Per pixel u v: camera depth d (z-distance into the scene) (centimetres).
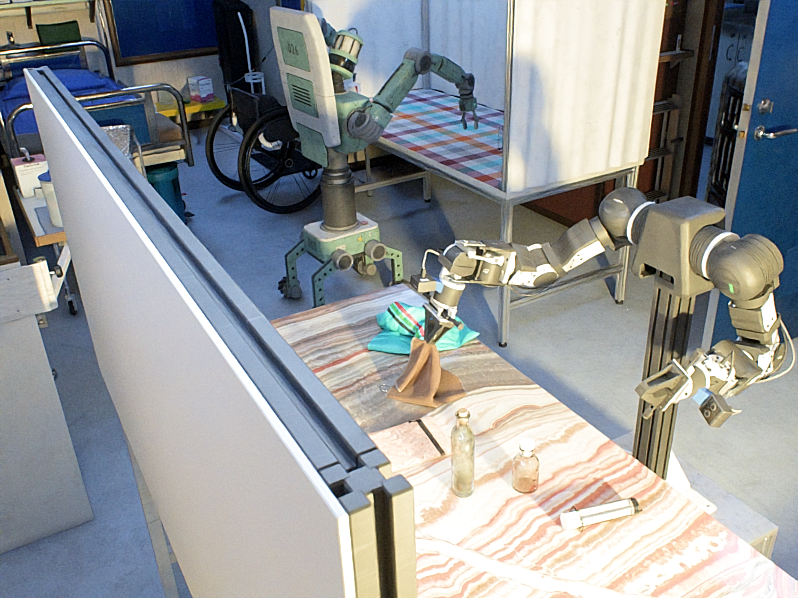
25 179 286.8
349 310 209.8
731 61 555.4
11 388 227.6
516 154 304.0
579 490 143.9
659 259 156.0
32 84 143.9
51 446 241.0
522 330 358.7
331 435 47.2
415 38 467.3
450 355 187.5
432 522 138.1
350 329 200.6
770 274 141.6
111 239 96.1
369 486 41.8
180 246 74.1
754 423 290.9
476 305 382.0
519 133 300.2
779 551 235.3
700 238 149.0
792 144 285.7
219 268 67.2
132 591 231.1
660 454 179.2
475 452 154.8
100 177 91.0
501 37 408.8
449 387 175.1
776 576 124.5
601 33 301.6
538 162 310.7
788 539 239.4
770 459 272.6
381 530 42.9
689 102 421.4
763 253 141.0
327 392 49.8
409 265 425.9
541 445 156.0
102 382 333.1
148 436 120.4
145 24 646.3
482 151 360.3
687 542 131.6
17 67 582.1
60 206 162.1
